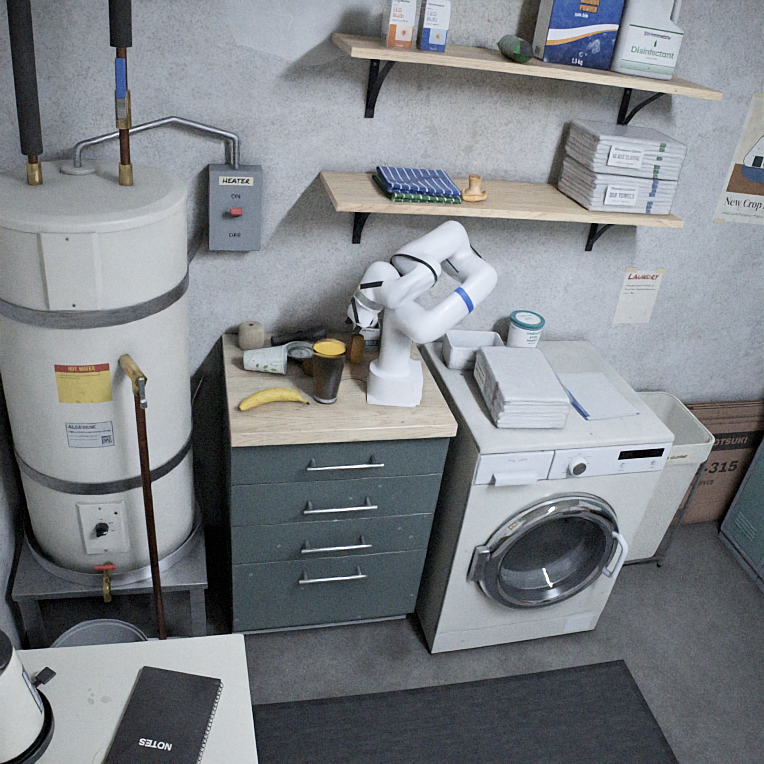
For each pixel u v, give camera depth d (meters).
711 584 2.697
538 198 1.969
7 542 1.907
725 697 2.249
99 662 1.293
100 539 1.805
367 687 2.159
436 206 1.790
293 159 1.910
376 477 1.956
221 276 2.041
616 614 2.522
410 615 2.423
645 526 2.579
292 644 2.262
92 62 1.659
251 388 1.907
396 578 2.195
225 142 1.842
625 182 1.914
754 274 2.501
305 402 1.857
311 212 2.003
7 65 1.614
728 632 2.494
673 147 1.883
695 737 2.111
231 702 1.263
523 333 2.202
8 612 1.870
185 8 1.646
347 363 2.076
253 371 1.980
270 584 2.083
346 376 2.015
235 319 2.124
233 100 1.790
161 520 1.888
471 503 1.939
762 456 2.676
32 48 1.380
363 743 1.989
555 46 1.741
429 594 2.279
